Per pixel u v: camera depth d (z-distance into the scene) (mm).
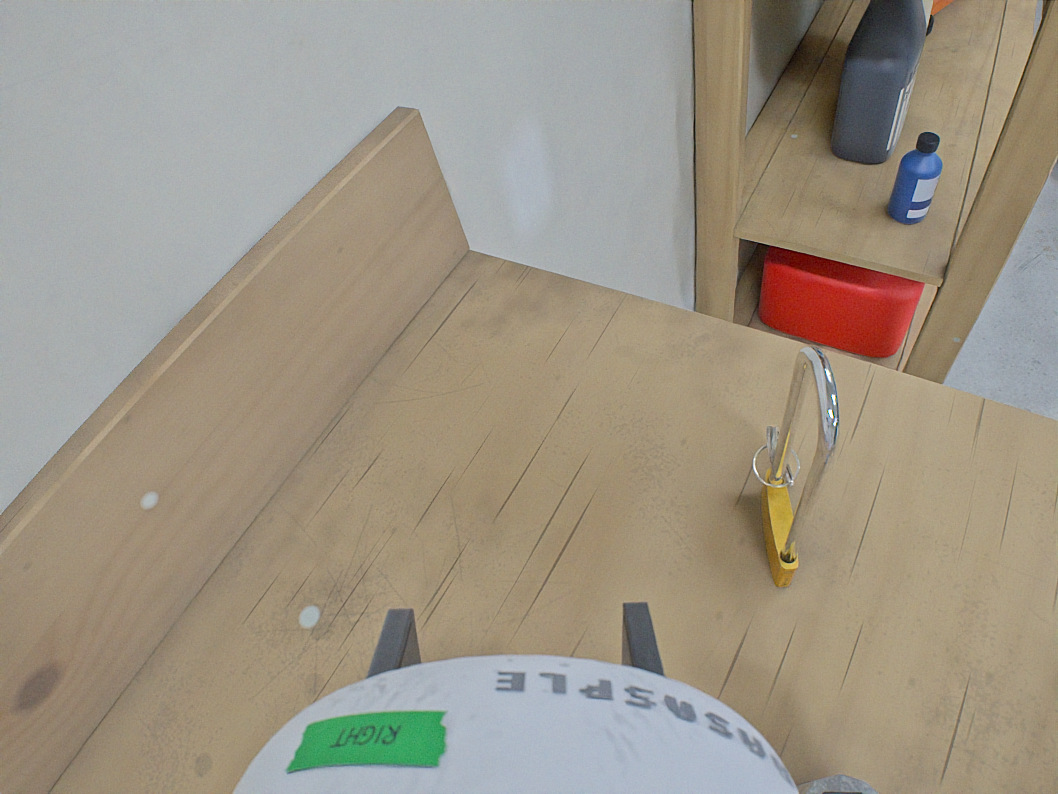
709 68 797
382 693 73
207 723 310
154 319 312
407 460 380
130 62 261
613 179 720
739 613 291
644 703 70
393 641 99
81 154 257
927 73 1130
